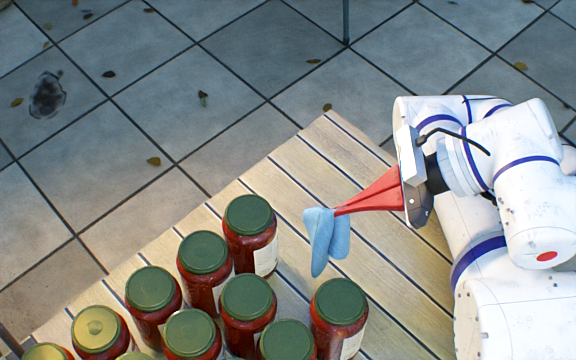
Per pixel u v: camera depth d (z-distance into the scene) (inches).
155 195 86.51
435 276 48.72
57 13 107.30
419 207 39.15
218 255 41.91
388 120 93.30
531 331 33.66
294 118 93.52
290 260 49.63
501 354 33.60
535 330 33.67
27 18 106.92
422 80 97.64
